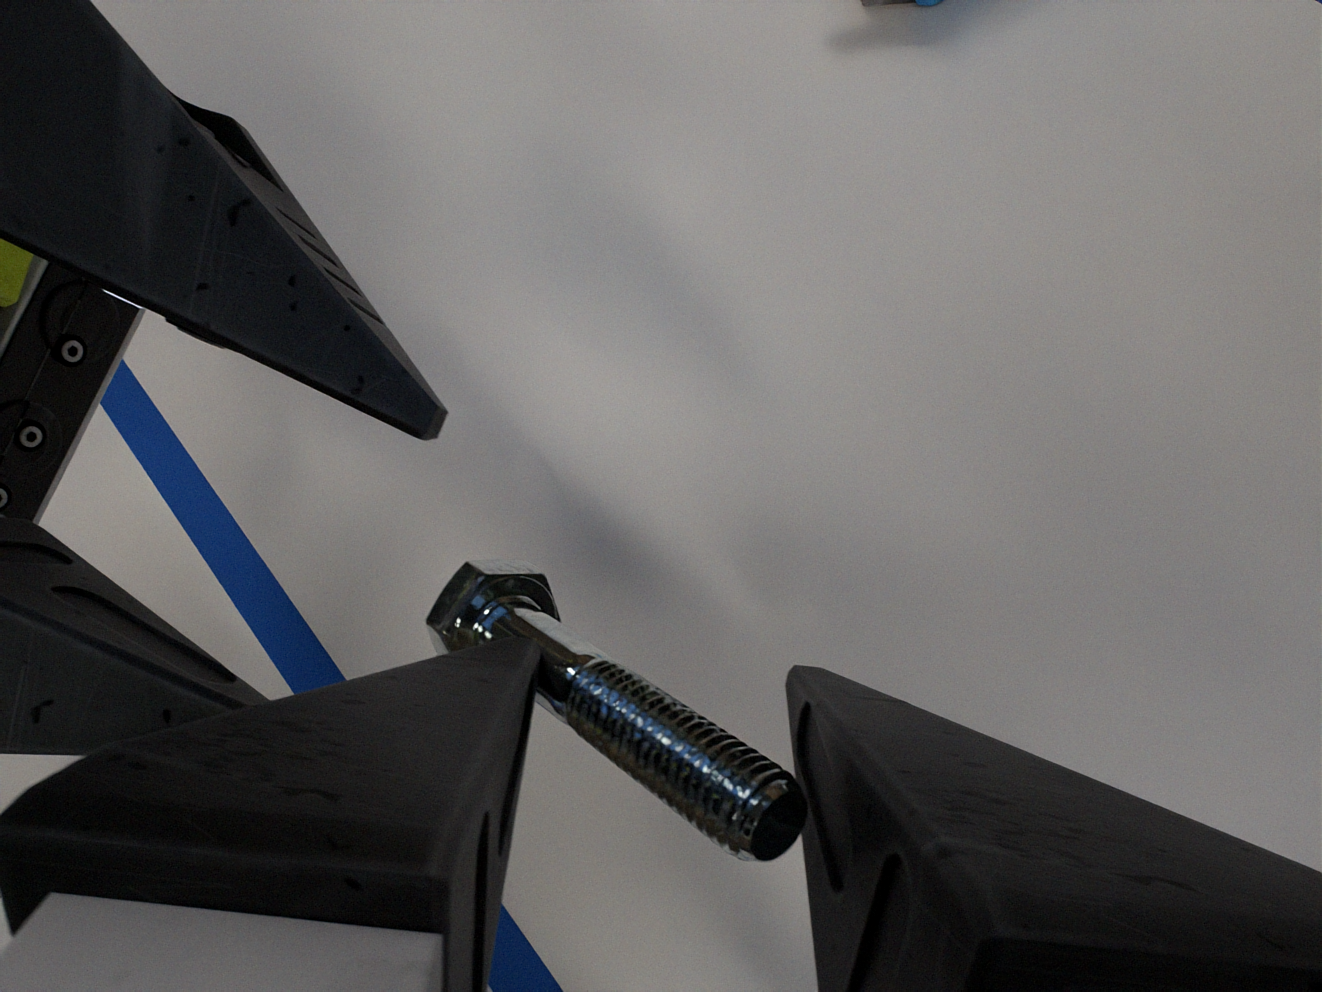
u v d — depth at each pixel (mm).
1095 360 201
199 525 274
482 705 80
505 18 265
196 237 94
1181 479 193
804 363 222
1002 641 199
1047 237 208
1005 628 199
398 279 264
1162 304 198
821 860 85
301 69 287
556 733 229
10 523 125
